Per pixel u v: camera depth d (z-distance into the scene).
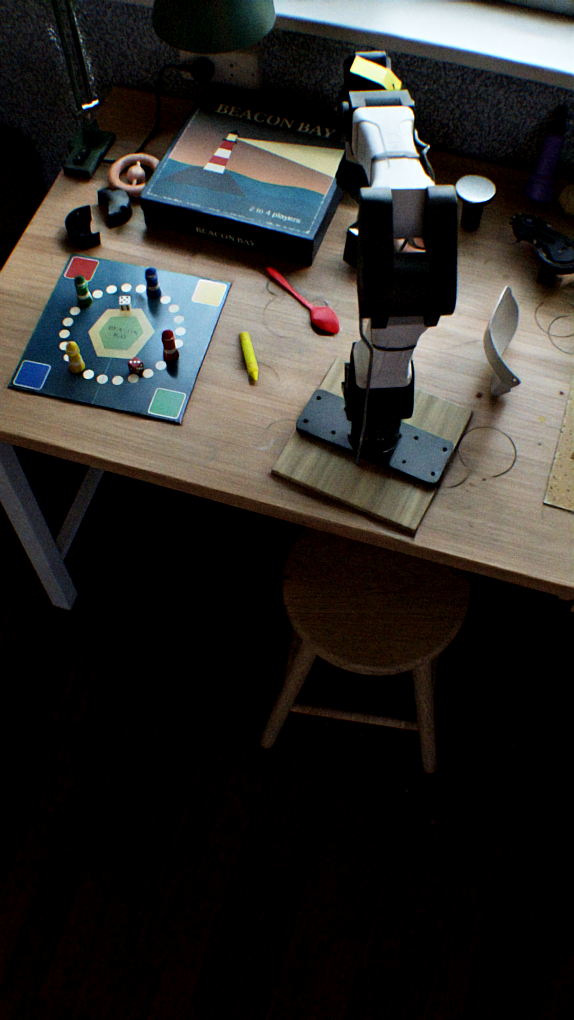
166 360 1.410
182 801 1.858
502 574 1.266
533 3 1.437
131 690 1.963
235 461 1.336
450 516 1.294
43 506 2.161
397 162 0.986
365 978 1.704
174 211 1.489
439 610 1.557
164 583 2.073
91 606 2.049
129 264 1.498
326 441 1.329
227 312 1.457
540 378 1.397
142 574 2.083
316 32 1.446
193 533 2.128
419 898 1.769
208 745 1.910
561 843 1.812
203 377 1.402
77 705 1.949
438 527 1.287
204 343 1.425
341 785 1.871
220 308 1.455
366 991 1.693
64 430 1.362
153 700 1.953
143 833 1.830
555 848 1.808
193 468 1.331
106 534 2.128
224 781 1.876
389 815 1.843
